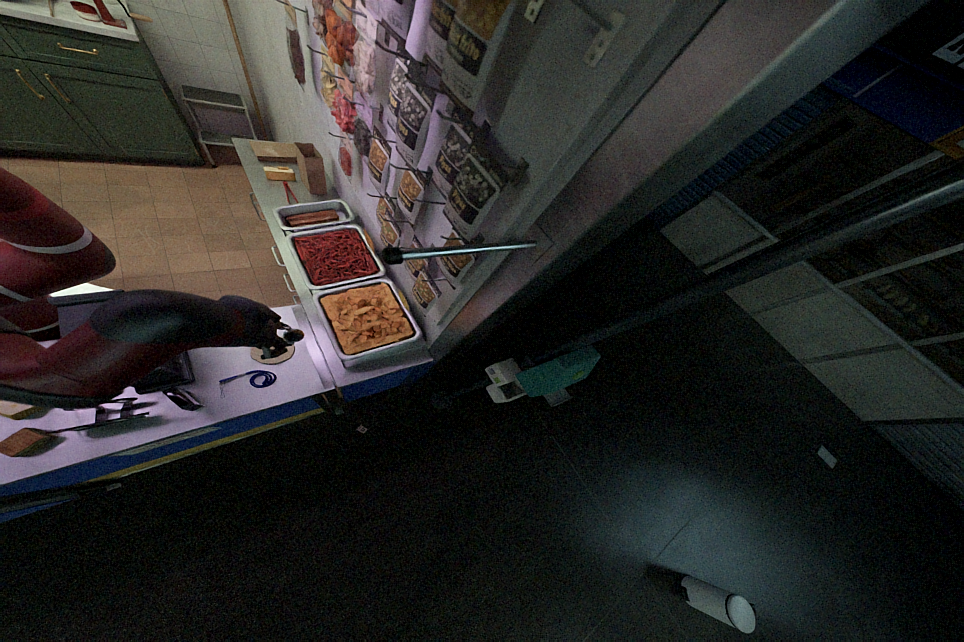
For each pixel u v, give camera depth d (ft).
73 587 3.322
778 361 11.534
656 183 1.010
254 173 3.977
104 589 3.384
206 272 5.820
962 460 9.720
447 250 1.181
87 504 3.688
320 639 3.722
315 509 4.399
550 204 1.304
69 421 2.087
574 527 5.510
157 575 3.567
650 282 11.562
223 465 4.323
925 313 13.211
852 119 10.499
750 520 6.939
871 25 0.652
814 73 0.743
